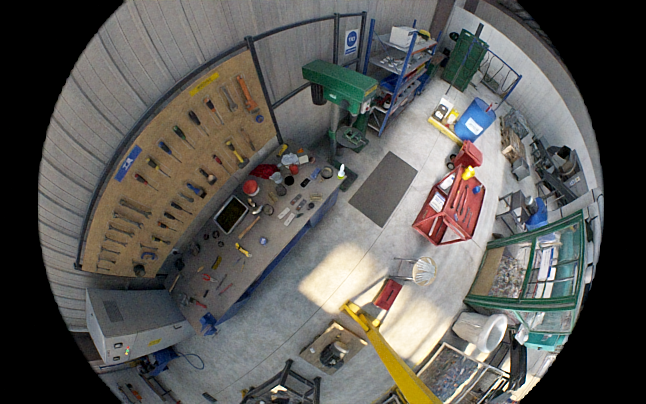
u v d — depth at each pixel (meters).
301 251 2.179
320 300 1.965
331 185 1.543
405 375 0.543
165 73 0.491
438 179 2.484
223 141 1.060
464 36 1.927
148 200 0.748
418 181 2.474
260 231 1.418
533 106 2.578
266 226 1.432
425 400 0.285
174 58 0.473
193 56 0.562
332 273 2.078
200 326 1.104
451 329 1.663
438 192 2.247
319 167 1.606
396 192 2.410
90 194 0.364
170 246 1.121
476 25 2.117
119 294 0.605
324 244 2.203
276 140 1.828
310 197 1.503
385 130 2.815
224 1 0.370
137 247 0.775
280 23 0.773
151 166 0.634
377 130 2.683
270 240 1.392
